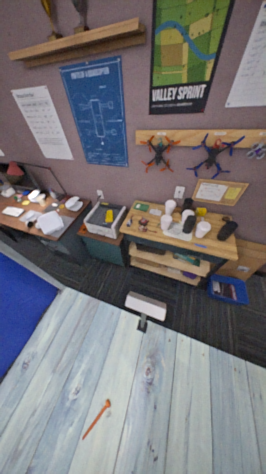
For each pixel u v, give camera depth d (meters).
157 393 0.639
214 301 1.509
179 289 1.624
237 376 0.650
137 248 1.507
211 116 0.782
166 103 0.809
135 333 0.794
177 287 1.641
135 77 0.777
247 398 0.605
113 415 0.609
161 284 1.682
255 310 1.421
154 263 1.614
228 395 0.616
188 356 0.710
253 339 1.277
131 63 0.743
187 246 1.022
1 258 0.602
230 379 0.646
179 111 0.813
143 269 1.831
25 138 1.397
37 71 0.929
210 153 0.871
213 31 0.585
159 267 1.662
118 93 0.857
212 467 0.510
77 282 1.799
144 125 0.934
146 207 1.344
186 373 0.672
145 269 1.829
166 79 0.738
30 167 1.712
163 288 1.649
